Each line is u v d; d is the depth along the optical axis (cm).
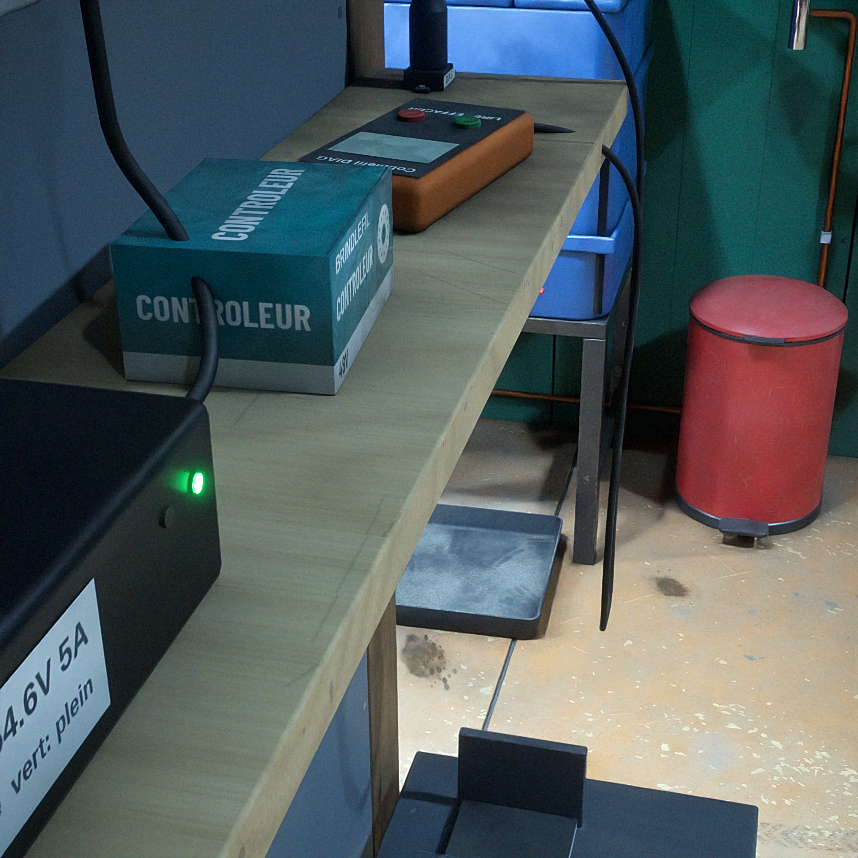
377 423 55.4
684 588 263.5
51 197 63.4
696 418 277.3
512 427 321.9
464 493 295.4
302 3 92.7
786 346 261.1
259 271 55.6
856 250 287.9
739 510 278.2
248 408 56.6
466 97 100.2
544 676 240.2
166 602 41.1
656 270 300.2
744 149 284.3
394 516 49.1
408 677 240.1
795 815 210.1
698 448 278.9
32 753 34.0
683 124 285.1
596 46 227.1
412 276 69.4
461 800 135.3
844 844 204.7
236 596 44.8
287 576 45.8
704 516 282.8
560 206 78.7
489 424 323.2
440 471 54.5
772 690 236.5
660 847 131.1
